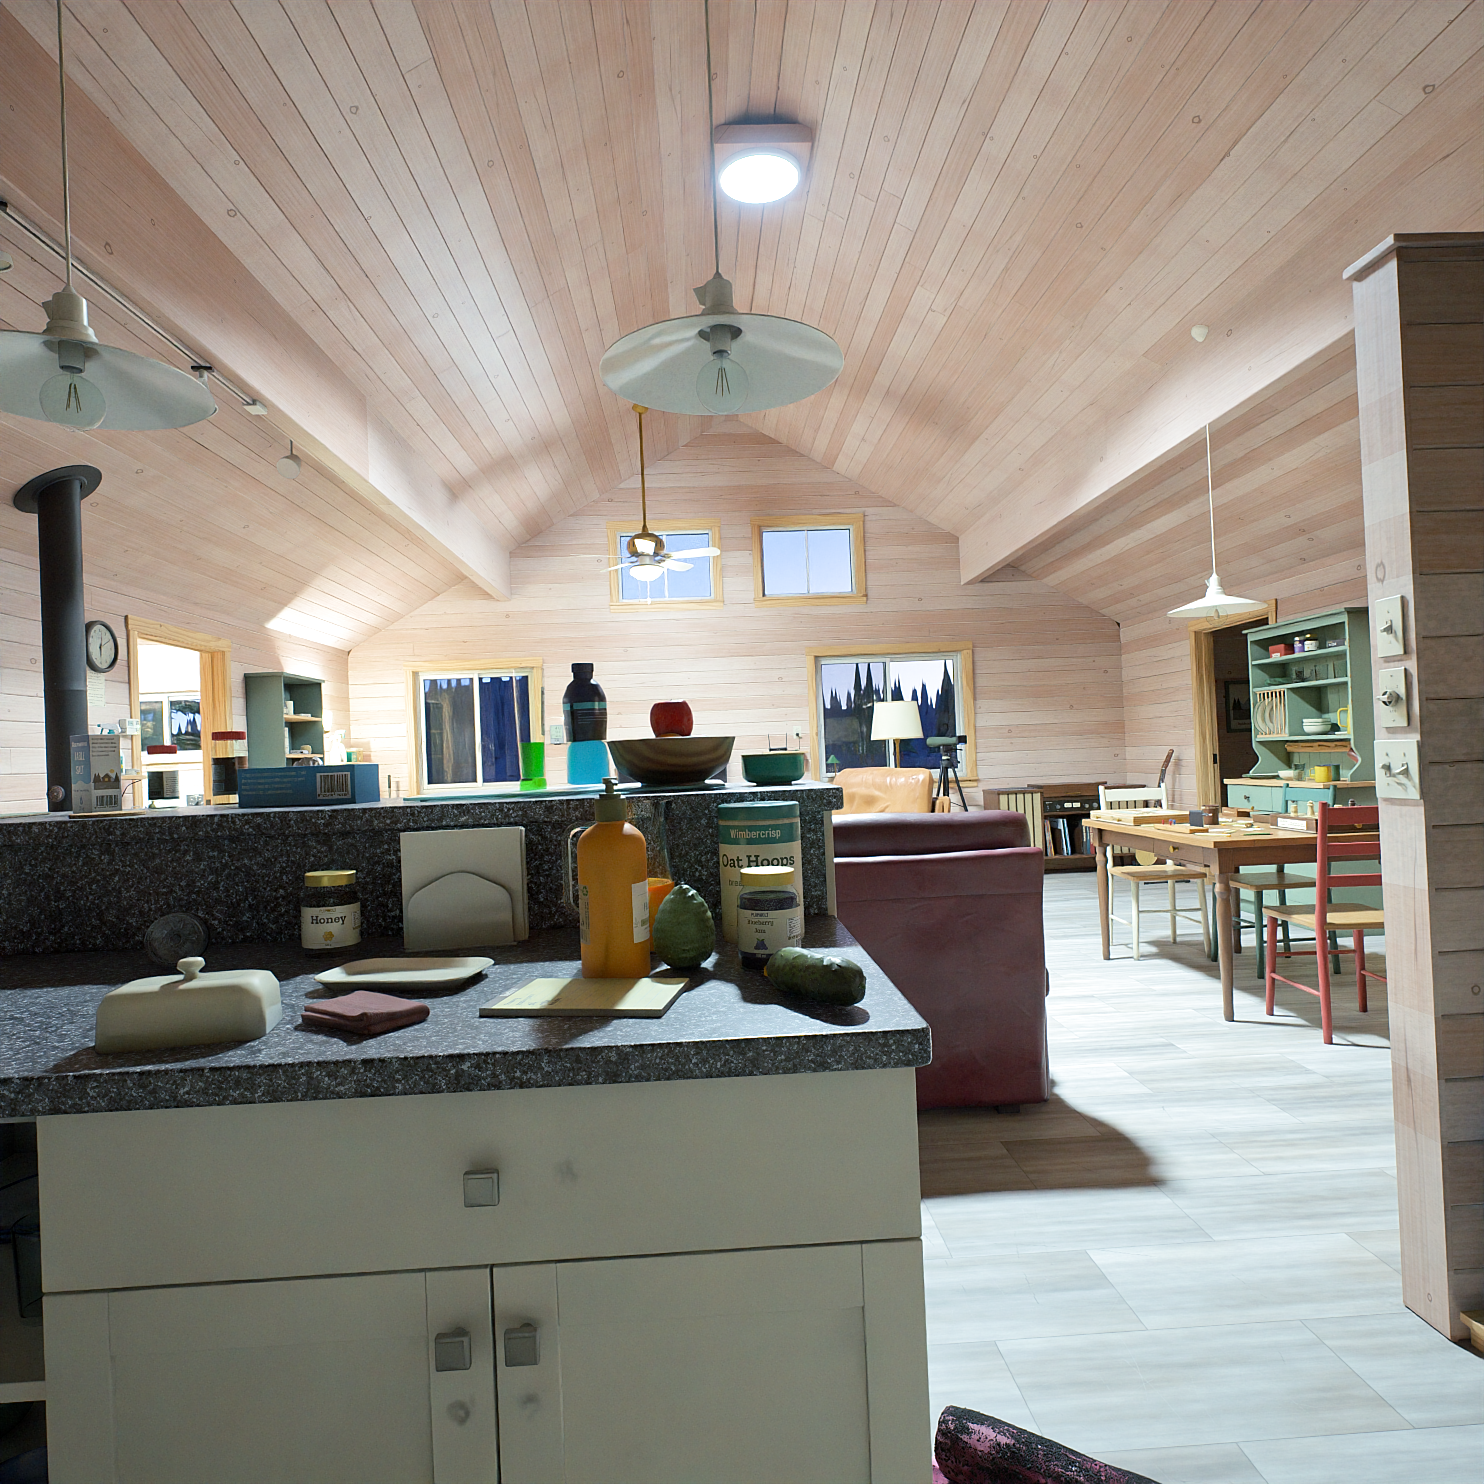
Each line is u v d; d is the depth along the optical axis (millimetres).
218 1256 845
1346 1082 3128
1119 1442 1568
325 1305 849
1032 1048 2933
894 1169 871
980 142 4048
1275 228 3718
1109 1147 2705
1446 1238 1790
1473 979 1799
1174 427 4775
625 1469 864
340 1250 850
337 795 1579
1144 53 3293
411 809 1405
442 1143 855
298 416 3988
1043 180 4076
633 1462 865
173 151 2947
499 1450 866
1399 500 1829
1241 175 3566
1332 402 4502
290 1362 853
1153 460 5024
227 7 2638
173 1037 888
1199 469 5621
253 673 6480
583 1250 859
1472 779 1804
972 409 6288
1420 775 1802
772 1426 870
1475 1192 1794
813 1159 868
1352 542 5554
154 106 2778
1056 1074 3317
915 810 6018
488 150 3736
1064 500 6209
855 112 4243
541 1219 857
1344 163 3314
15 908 1413
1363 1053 3401
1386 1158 2563
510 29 3263
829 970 920
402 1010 928
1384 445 1862
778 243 5555
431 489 6011
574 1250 858
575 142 3989
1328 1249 2125
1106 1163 2604
